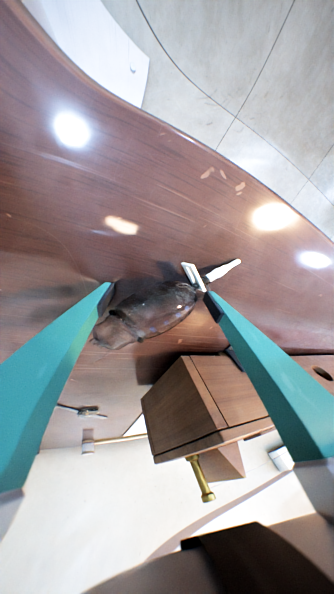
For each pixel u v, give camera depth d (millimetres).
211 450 130
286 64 501
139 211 84
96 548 258
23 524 254
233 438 101
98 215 81
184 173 77
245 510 374
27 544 243
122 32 389
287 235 117
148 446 495
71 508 288
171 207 87
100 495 327
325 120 643
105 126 56
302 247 129
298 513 398
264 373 54
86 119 53
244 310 164
